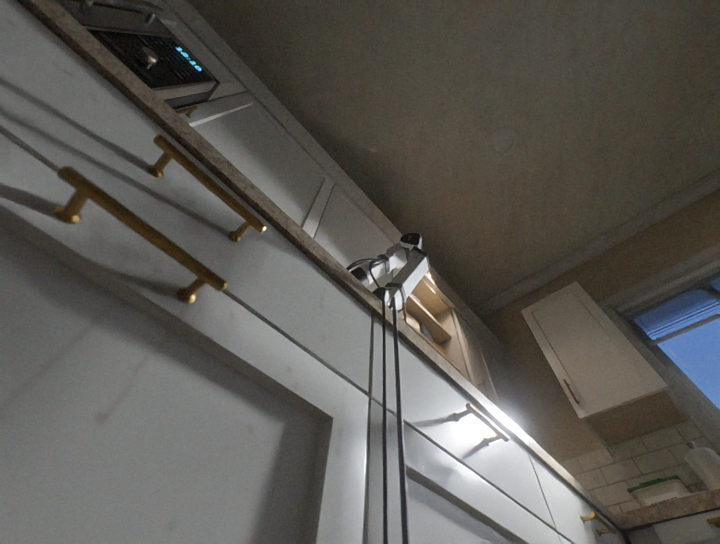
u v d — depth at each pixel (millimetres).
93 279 228
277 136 1449
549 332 1880
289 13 1724
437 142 2062
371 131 2036
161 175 322
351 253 1357
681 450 1420
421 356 567
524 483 600
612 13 1689
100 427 187
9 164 221
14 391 169
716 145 2028
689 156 2068
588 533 720
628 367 1491
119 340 220
